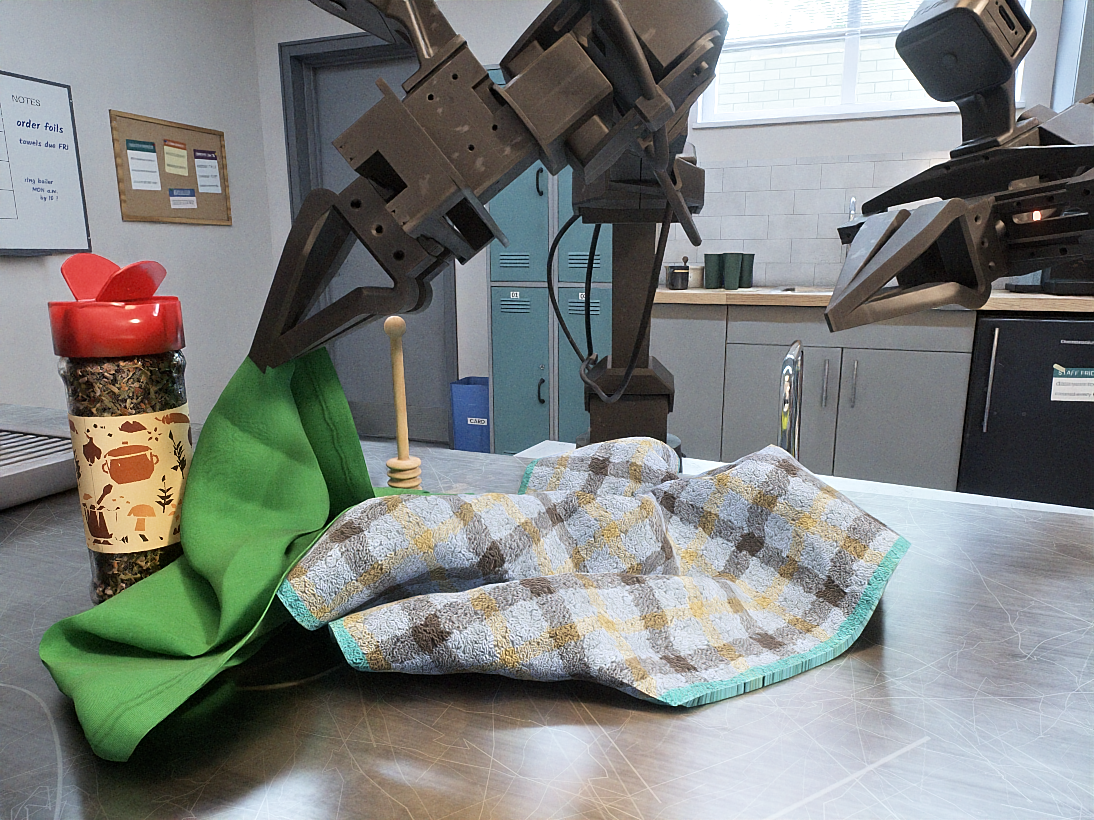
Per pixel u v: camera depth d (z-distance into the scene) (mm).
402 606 247
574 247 2946
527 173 2956
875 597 269
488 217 256
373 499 265
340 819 189
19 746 218
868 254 354
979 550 360
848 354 2544
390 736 222
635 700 239
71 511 418
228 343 3809
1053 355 2292
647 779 203
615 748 216
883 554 276
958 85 368
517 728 225
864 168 2923
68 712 234
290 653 268
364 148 221
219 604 286
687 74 282
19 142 2763
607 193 526
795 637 271
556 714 232
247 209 3865
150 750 216
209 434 301
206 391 3697
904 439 2533
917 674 254
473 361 3736
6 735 223
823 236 3026
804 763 210
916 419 2506
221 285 3738
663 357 2782
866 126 2899
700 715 232
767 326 2623
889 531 285
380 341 4102
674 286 2858
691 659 253
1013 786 200
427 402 4069
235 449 301
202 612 276
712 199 3155
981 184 366
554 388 3098
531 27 285
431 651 238
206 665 218
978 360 2370
